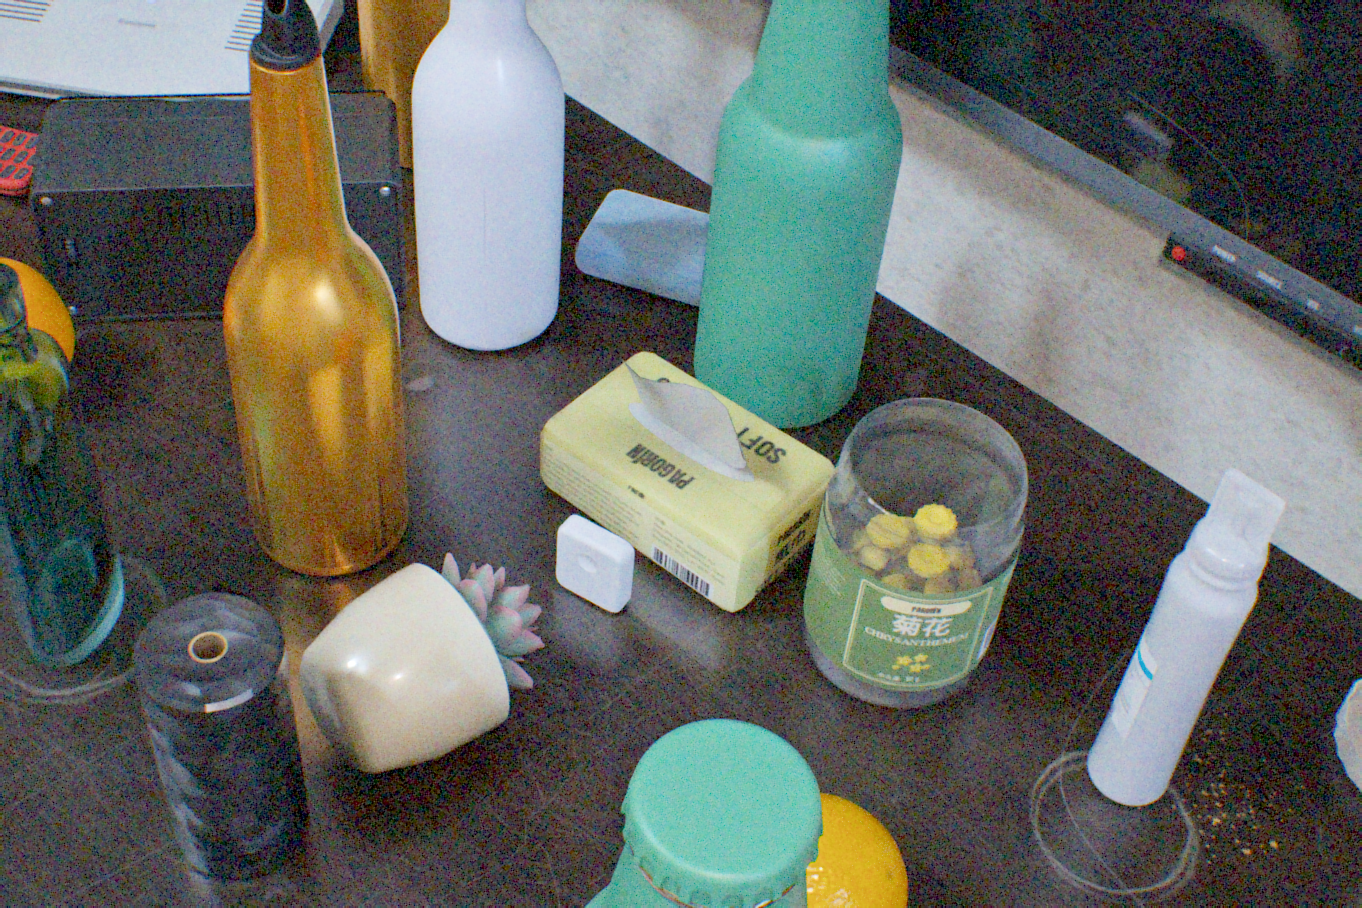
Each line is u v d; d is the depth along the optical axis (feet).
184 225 3.045
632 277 3.288
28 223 3.327
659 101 3.857
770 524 2.744
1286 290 2.571
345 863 2.468
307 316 2.440
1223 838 2.601
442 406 3.083
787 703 2.709
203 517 2.873
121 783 2.528
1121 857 2.567
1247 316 3.062
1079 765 2.671
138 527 2.849
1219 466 3.277
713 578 2.764
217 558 2.818
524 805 2.553
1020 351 3.483
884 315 3.329
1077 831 2.591
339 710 2.437
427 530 2.889
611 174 3.556
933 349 3.275
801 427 3.112
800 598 2.850
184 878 2.434
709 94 3.733
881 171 2.756
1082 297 3.301
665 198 3.517
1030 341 3.450
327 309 2.445
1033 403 3.197
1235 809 2.637
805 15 2.590
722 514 2.740
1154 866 2.561
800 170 2.712
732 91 3.679
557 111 2.890
